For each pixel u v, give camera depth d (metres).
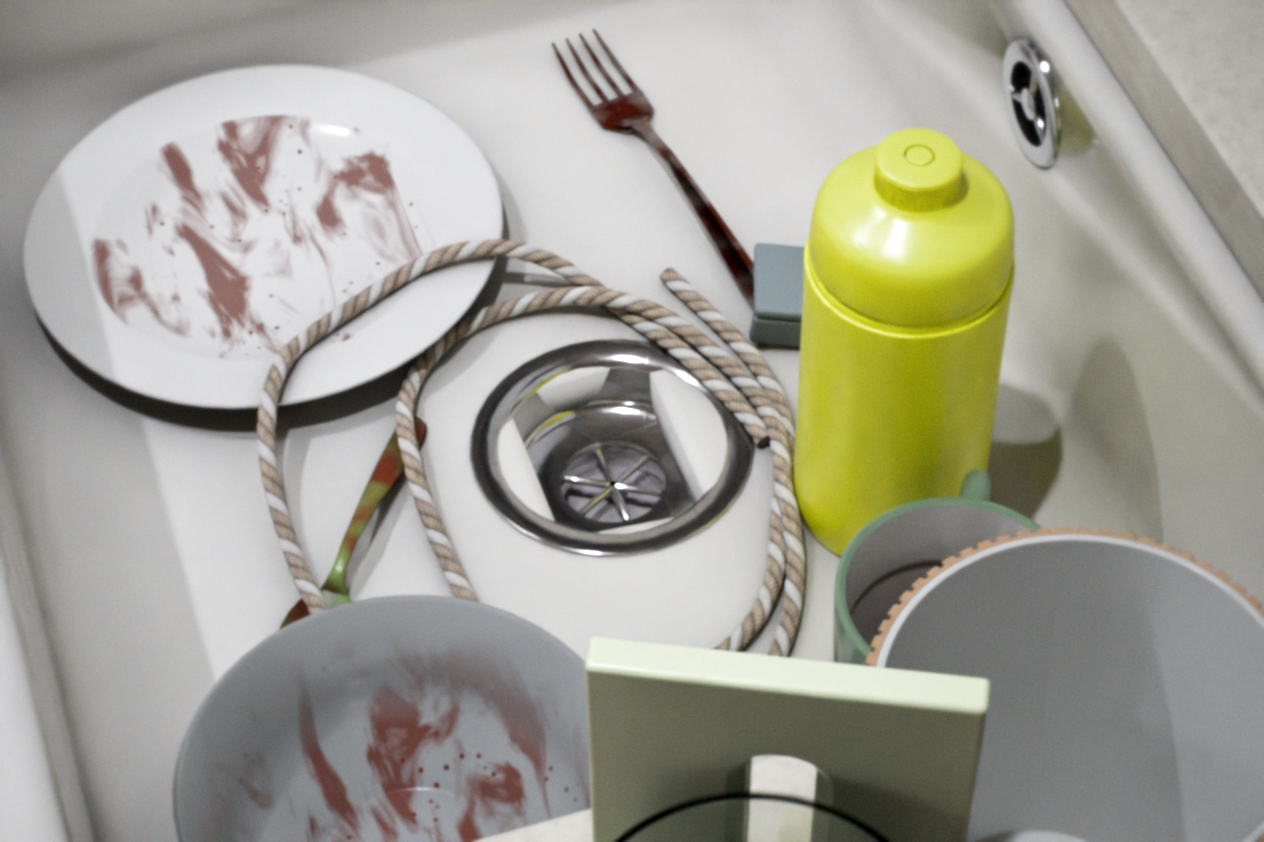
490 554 1.027
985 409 0.969
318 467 1.055
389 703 0.953
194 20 1.174
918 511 0.917
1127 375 0.979
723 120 1.180
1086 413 1.026
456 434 1.066
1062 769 0.690
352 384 1.060
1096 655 0.660
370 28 1.202
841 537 1.011
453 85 1.196
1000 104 1.035
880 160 0.903
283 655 0.929
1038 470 1.043
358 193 1.146
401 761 0.952
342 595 1.008
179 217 1.138
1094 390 1.013
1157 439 0.966
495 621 0.932
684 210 1.144
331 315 1.087
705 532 1.032
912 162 0.902
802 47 1.204
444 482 1.050
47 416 1.070
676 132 1.175
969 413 0.960
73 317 1.088
